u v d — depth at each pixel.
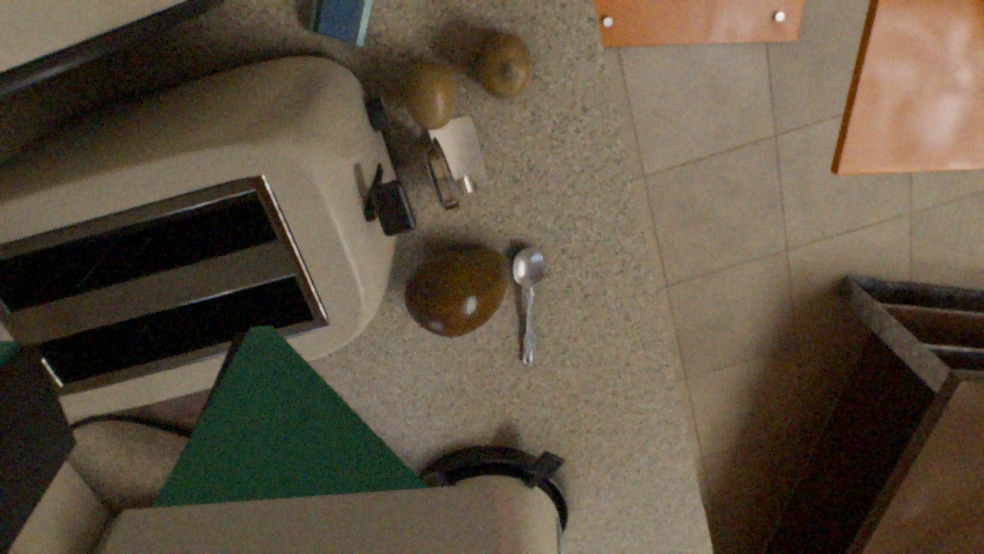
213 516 0.051
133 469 0.727
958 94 0.597
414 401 0.714
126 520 0.050
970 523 1.602
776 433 2.018
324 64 0.509
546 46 0.551
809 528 1.989
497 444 0.752
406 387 0.704
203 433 0.067
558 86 0.567
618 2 1.387
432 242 0.627
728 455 2.045
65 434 0.092
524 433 0.747
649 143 1.551
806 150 1.590
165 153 0.381
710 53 1.464
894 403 1.778
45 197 0.385
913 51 0.576
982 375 1.417
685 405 1.937
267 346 0.083
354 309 0.436
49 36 0.393
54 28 0.394
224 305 0.485
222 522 0.050
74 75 0.532
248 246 0.412
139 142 0.398
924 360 1.483
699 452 2.030
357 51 0.541
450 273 0.578
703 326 1.810
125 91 0.541
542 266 0.640
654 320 0.689
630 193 0.619
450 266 0.582
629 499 0.810
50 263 0.464
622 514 0.821
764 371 1.900
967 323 1.670
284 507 0.051
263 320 0.452
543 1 0.534
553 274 0.653
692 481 0.804
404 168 0.590
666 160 1.574
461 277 0.577
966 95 0.598
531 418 0.738
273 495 0.058
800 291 1.780
